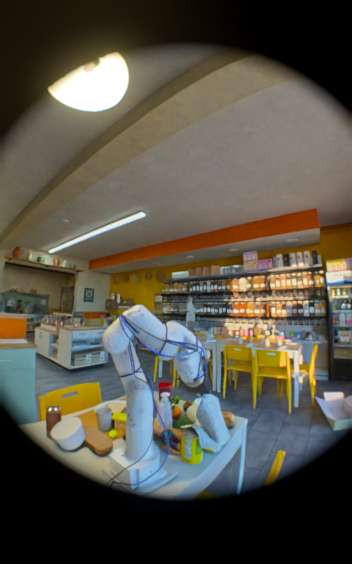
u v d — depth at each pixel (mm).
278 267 4081
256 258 4396
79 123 1791
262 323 4489
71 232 4710
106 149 1882
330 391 2731
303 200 3152
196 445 604
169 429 713
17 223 3653
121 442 696
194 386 640
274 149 2130
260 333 4239
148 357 5210
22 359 1621
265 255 4772
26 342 1757
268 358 2429
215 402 736
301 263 3834
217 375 3046
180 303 5902
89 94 857
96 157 1986
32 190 2893
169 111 1485
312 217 3386
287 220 3637
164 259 5697
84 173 2235
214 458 621
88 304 7330
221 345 3090
